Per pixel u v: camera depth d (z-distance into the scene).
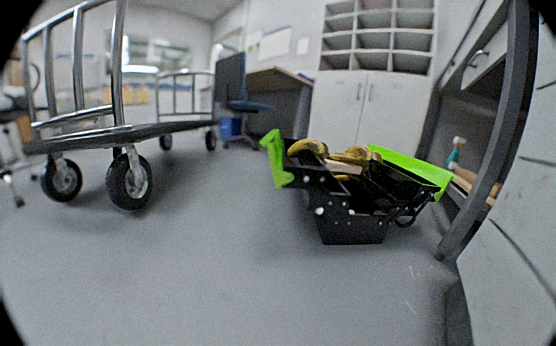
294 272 0.312
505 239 0.104
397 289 0.268
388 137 0.960
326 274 0.312
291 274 0.306
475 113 0.686
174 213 0.438
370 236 0.393
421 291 0.253
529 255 0.058
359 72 0.930
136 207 0.388
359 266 0.335
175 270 0.264
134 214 0.389
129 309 0.158
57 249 0.168
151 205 0.452
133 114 2.015
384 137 0.978
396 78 0.790
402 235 0.453
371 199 0.496
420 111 0.767
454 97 0.702
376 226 0.378
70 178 0.324
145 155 1.038
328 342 0.180
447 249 0.311
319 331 0.198
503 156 0.177
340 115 1.138
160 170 0.762
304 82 1.267
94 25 0.790
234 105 1.256
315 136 1.338
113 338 0.105
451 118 0.833
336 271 0.320
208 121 0.867
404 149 0.911
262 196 0.620
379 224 0.370
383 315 0.217
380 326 0.197
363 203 0.545
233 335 0.179
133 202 0.371
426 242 0.416
